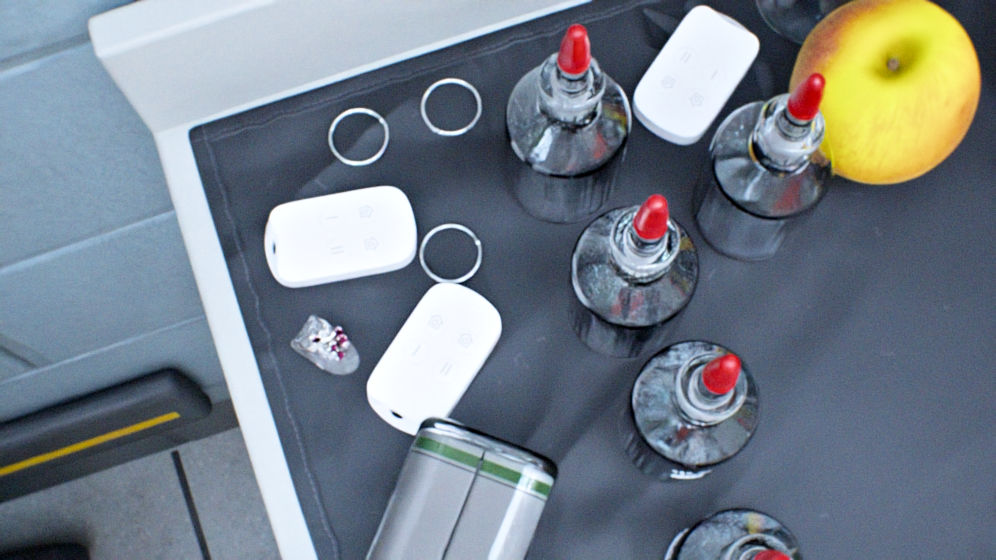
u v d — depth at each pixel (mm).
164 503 1406
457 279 588
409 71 612
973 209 597
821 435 576
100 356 1002
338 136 605
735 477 572
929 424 576
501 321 587
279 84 599
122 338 973
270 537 1398
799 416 578
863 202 598
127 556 1394
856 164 555
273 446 577
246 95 598
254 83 589
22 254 754
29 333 890
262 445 577
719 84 596
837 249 593
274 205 599
